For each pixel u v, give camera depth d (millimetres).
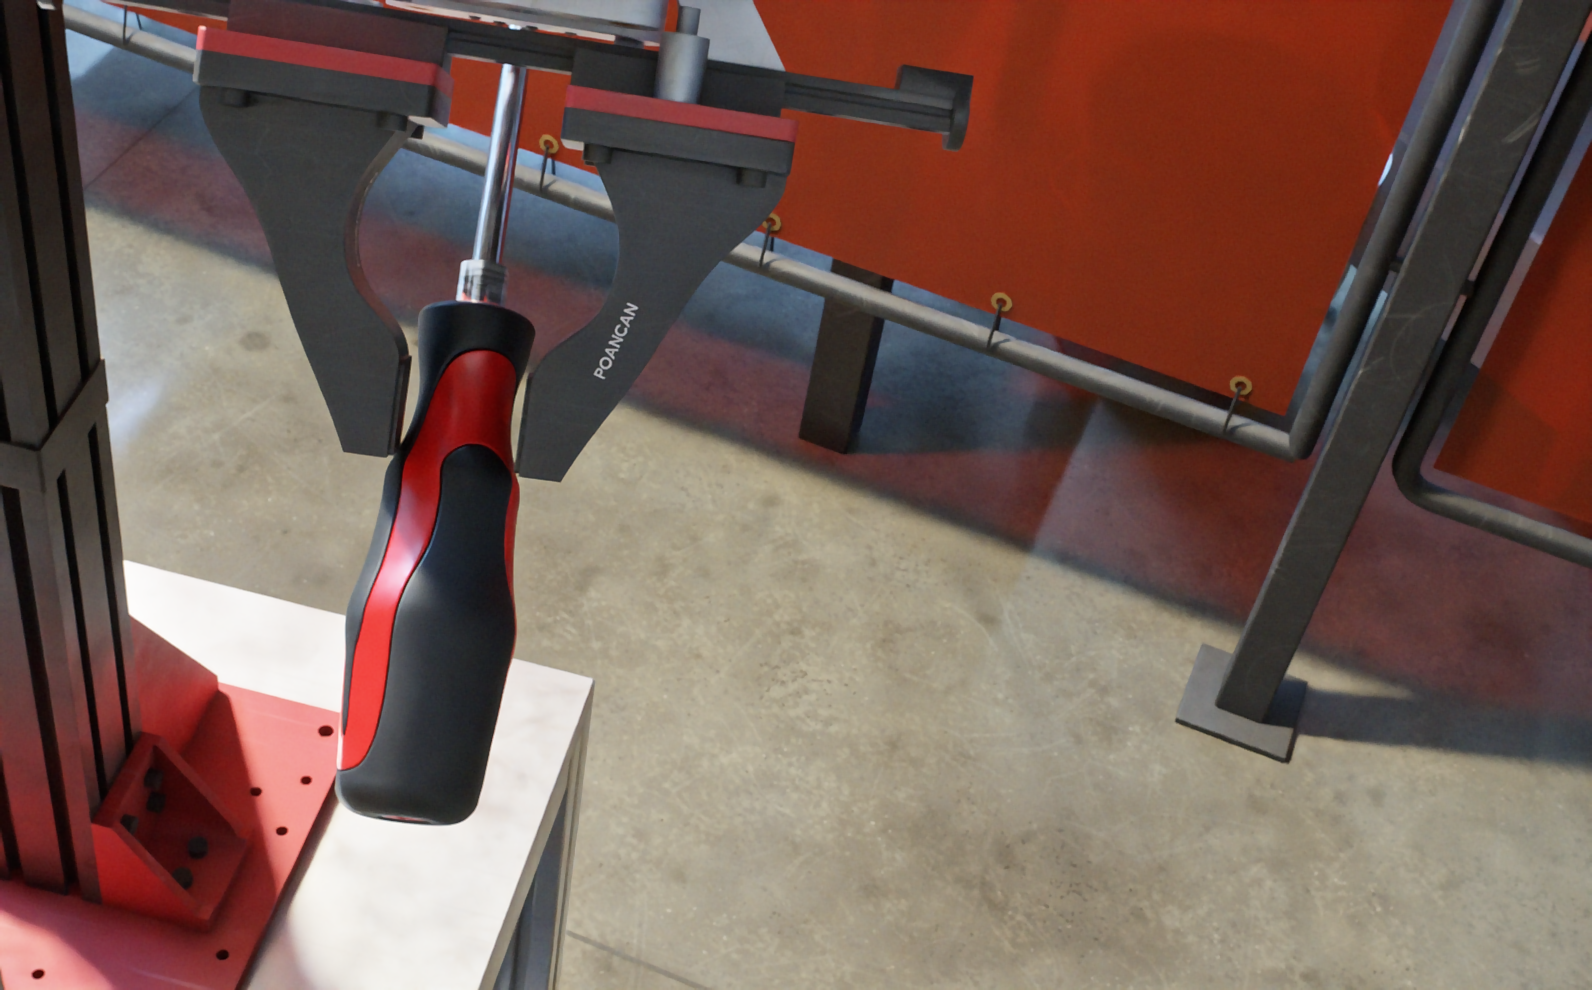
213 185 2286
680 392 2160
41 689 1014
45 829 1079
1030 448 2172
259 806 1172
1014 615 2010
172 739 1162
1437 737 1975
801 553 2029
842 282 1823
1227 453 2207
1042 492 2130
